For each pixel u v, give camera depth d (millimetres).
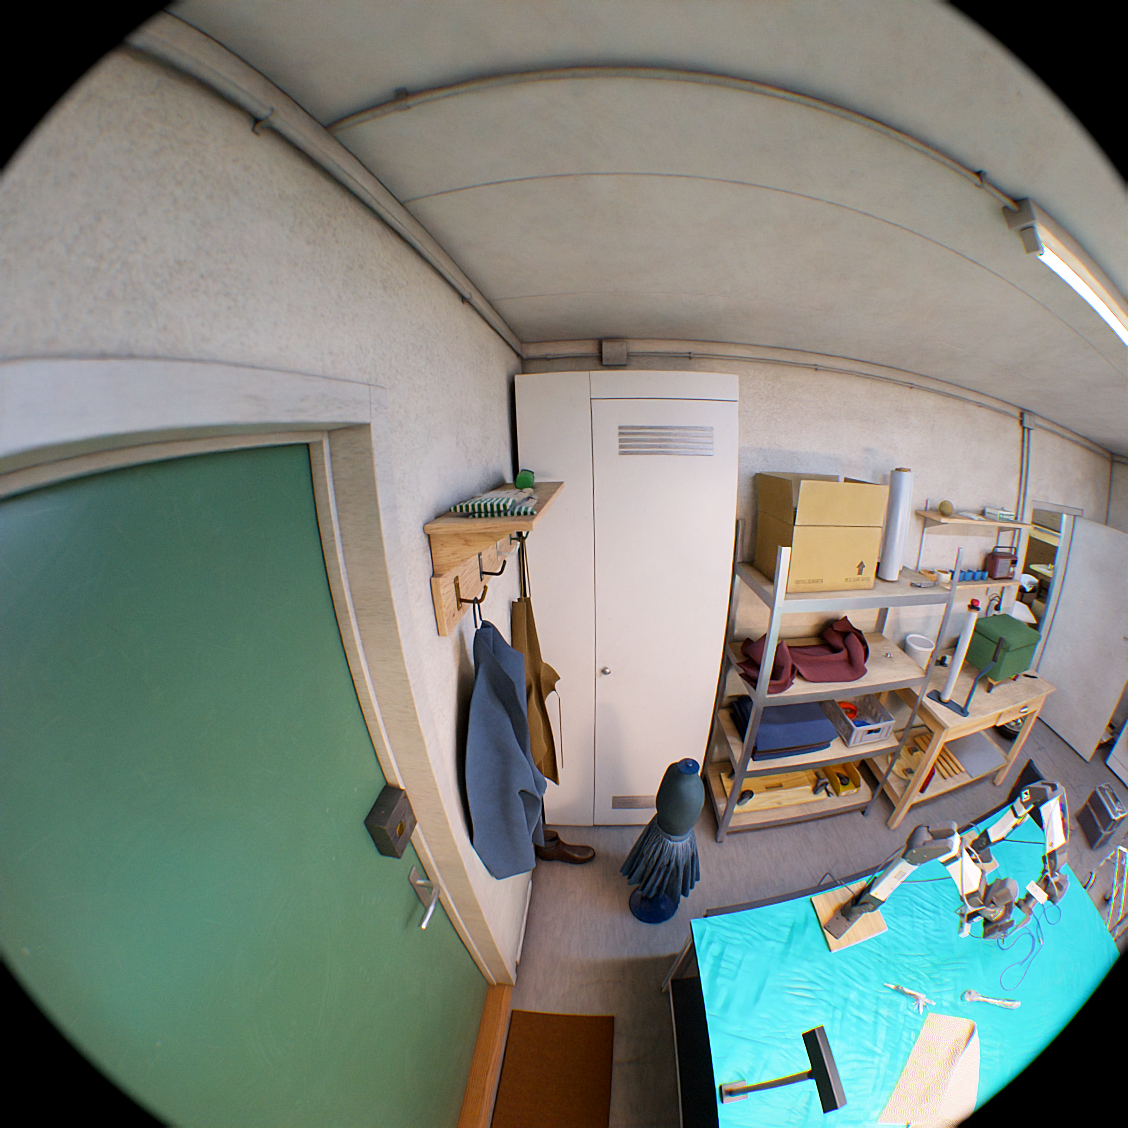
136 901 143
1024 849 548
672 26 138
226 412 254
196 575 318
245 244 226
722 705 2066
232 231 204
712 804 2023
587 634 1615
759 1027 473
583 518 1479
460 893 825
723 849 1708
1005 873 525
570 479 1441
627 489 1434
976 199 211
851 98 164
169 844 214
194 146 112
